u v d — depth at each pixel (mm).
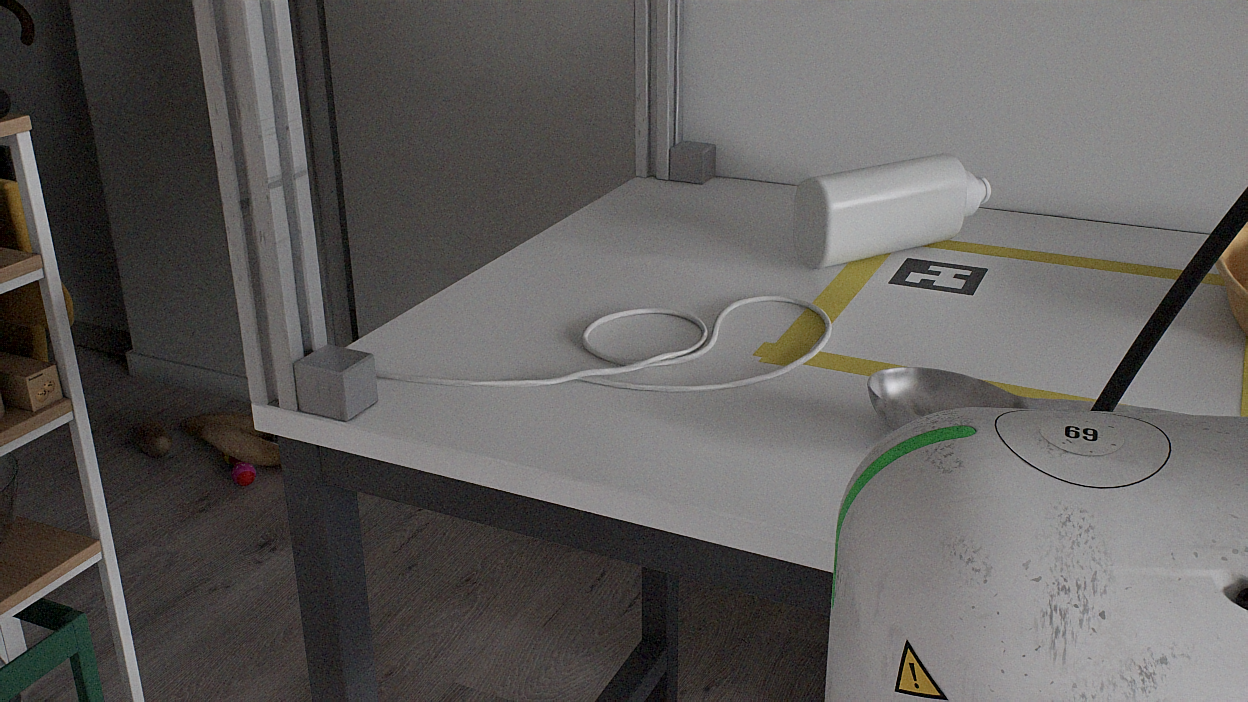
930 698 345
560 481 755
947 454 360
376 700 973
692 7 1296
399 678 1859
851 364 898
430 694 1825
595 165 2067
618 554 769
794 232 1087
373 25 2155
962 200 1114
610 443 790
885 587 353
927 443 367
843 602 378
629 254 1121
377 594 2056
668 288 1042
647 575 1544
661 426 811
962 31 1188
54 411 1382
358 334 2435
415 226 2276
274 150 770
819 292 1031
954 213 1115
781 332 954
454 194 2212
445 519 2269
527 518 791
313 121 2329
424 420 821
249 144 764
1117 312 986
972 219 1207
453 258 2266
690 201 1269
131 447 2534
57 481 2410
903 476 362
